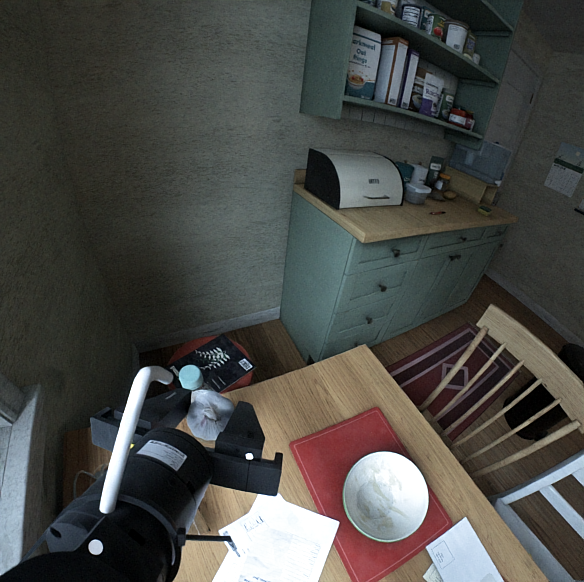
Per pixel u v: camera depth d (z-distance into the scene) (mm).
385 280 1128
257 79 847
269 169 1116
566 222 1638
